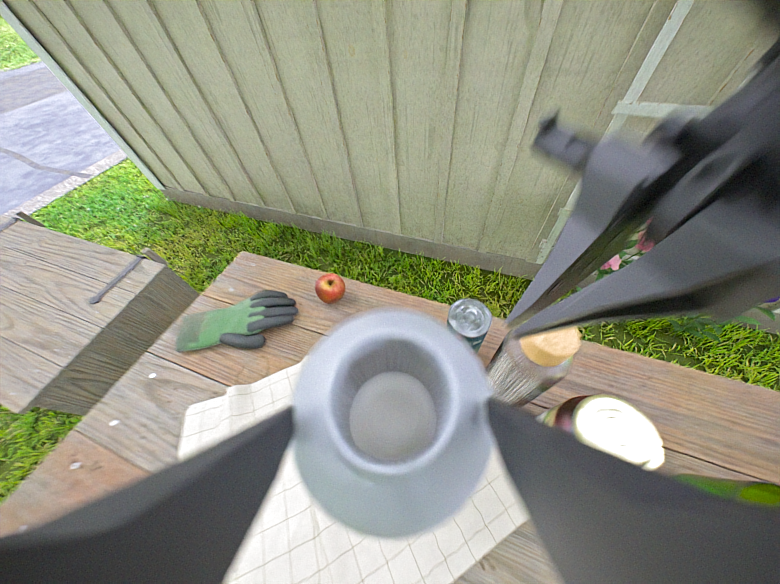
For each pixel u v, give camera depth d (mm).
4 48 6514
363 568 322
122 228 1954
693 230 87
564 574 58
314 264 1638
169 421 439
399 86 969
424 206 1352
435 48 850
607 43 719
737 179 98
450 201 1276
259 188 1687
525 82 826
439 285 1453
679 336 1230
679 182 98
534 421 72
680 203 99
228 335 501
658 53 673
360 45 913
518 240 1316
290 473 384
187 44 1120
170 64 1220
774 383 1087
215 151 1563
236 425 414
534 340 265
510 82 852
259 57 1060
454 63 849
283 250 1706
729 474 356
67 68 1456
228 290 598
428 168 1181
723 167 88
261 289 595
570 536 55
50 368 737
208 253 1753
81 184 2392
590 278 1328
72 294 878
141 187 2255
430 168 1178
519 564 318
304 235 1794
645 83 721
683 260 90
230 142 1467
